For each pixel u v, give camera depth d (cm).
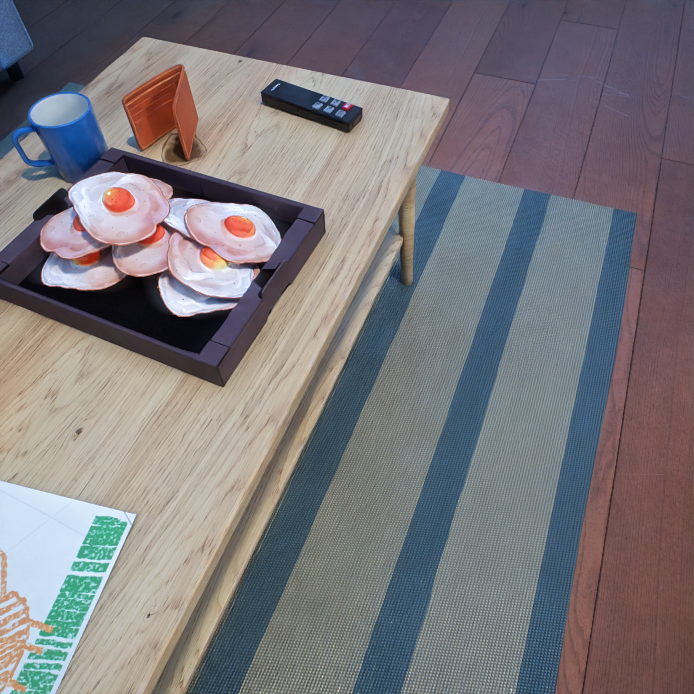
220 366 60.8
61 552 53.3
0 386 64.0
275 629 88.6
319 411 91.1
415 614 89.4
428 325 121.5
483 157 153.7
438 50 185.2
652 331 119.9
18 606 50.8
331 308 69.4
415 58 182.8
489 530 96.6
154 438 60.0
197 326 67.2
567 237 135.3
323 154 86.4
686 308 123.2
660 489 100.5
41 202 81.6
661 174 148.2
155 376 64.4
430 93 171.4
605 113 163.8
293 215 75.5
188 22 199.3
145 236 68.0
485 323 121.4
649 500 99.4
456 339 119.2
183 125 83.4
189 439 59.8
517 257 132.1
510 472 102.4
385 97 94.6
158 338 66.3
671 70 175.7
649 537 95.8
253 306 64.6
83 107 81.4
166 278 69.3
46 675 47.6
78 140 78.2
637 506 98.9
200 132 90.2
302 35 192.5
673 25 191.0
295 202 74.2
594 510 98.6
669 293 125.6
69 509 55.6
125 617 50.1
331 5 204.1
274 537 96.7
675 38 186.3
